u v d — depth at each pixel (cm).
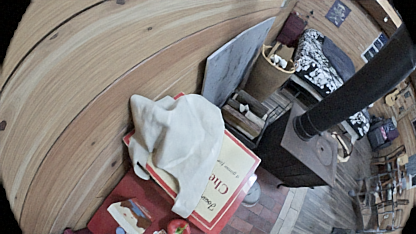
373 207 112.7
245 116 97.1
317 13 169.9
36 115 8.1
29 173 7.5
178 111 27.7
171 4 18.5
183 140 29.4
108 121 23.8
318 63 123.0
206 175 30.6
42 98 8.4
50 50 6.8
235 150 35.5
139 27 17.1
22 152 6.1
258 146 98.7
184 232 33.0
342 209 107.8
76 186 21.1
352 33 142.8
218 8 30.5
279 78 103.9
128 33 16.1
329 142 69.7
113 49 15.7
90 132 20.2
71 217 20.8
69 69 10.8
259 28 67.9
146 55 22.9
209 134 35.7
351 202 113.9
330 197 114.0
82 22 8.6
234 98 103.6
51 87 9.2
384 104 160.9
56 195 14.6
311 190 115.1
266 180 112.1
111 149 29.5
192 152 32.8
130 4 12.6
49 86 8.9
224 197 29.6
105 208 34.3
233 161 34.0
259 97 135.3
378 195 75.5
